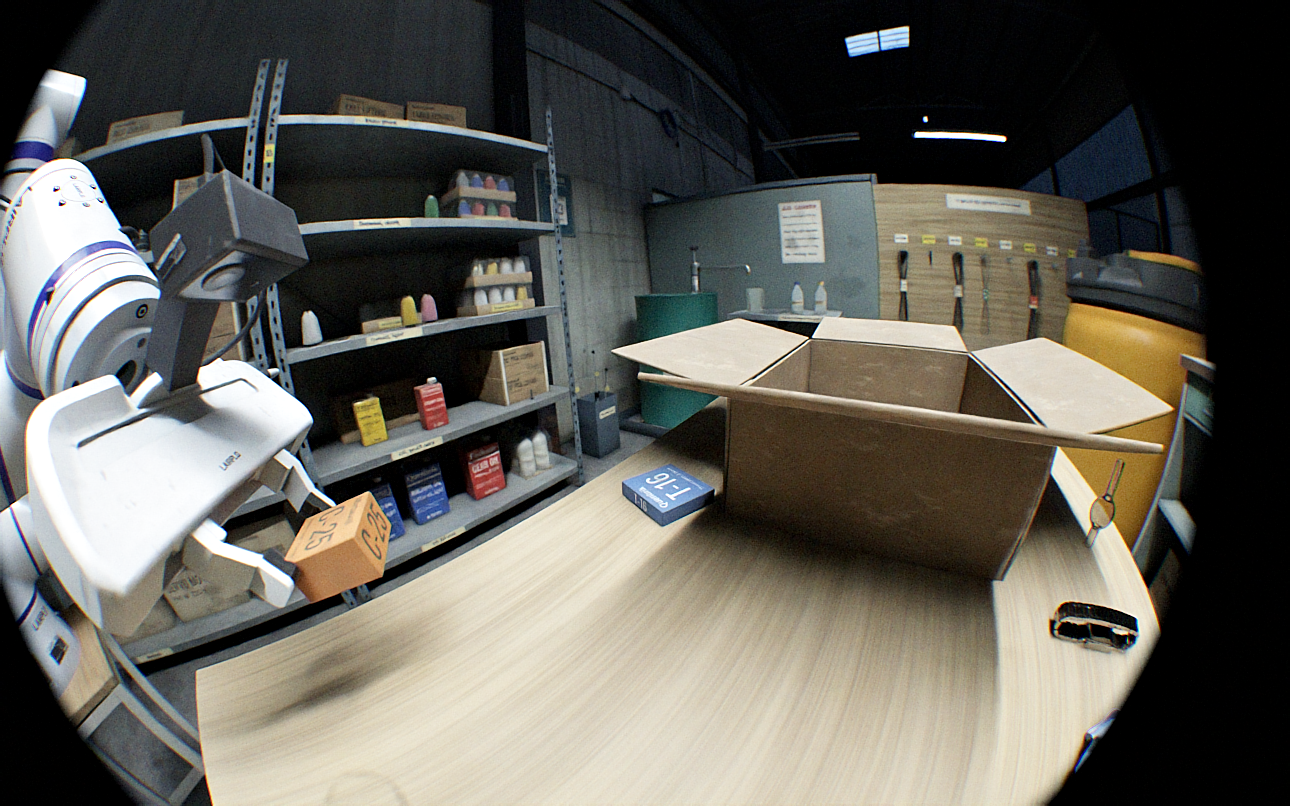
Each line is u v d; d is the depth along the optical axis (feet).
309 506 0.488
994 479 0.435
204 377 0.416
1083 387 0.347
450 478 5.697
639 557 0.845
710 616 0.628
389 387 4.322
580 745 0.381
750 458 0.885
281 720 0.306
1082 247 1.608
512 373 5.081
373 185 4.398
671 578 0.758
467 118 5.296
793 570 0.703
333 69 3.363
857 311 6.355
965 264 4.403
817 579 0.654
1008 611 0.318
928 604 0.463
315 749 0.279
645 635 0.605
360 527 0.429
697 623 0.616
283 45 2.598
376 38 3.652
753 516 0.908
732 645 0.545
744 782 0.274
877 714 0.300
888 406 0.329
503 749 0.370
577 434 5.835
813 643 0.496
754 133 15.846
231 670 0.358
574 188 7.422
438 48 4.502
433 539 4.069
